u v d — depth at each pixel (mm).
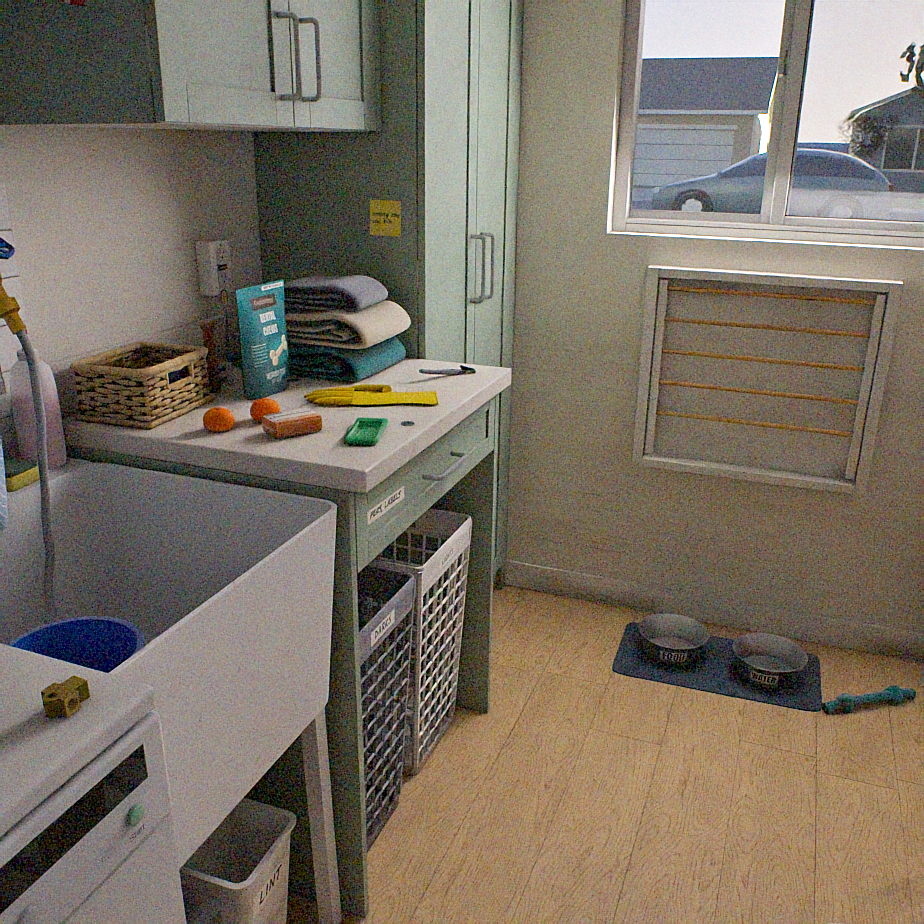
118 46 1228
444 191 1987
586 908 1660
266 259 2066
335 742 1511
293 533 1361
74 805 595
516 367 2648
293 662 1259
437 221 1973
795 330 2287
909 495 2355
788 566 2541
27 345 1293
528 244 2513
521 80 2368
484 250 2163
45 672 677
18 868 553
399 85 1817
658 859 1779
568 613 2725
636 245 2405
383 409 1613
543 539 2804
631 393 2545
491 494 2028
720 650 2523
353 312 1791
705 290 2337
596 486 2679
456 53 1943
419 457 1577
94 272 1588
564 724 2198
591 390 2586
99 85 1259
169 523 1448
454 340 2173
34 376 1301
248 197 1995
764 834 1846
